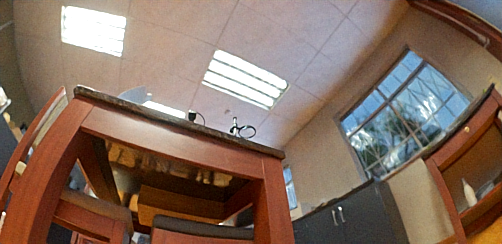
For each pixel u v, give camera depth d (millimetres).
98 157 658
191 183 815
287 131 3145
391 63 1708
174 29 1783
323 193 2236
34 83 1877
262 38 1924
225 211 947
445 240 657
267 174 591
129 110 475
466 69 695
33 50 1431
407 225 1078
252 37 1914
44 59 1629
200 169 721
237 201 851
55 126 317
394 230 955
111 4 1397
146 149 445
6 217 128
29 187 204
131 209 1186
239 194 855
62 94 490
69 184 4481
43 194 224
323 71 2240
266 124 3007
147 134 467
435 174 768
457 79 813
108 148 610
